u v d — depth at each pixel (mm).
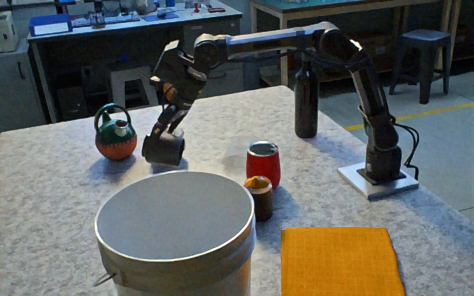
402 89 3807
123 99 3207
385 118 1094
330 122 1571
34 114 3278
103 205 737
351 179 1211
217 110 1723
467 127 3107
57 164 1407
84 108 3283
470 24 4707
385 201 1136
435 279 893
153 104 3306
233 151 1419
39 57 2941
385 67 3946
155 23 3046
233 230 825
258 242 1022
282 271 921
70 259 1006
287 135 1499
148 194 817
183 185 830
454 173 2595
